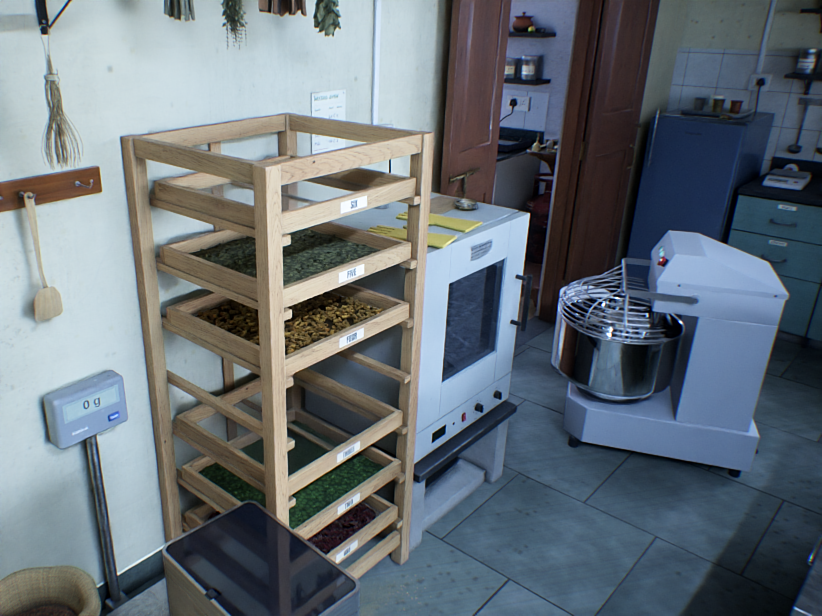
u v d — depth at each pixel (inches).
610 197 166.54
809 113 165.77
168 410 88.56
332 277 72.43
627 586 95.29
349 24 95.30
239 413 79.06
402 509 95.40
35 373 76.12
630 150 165.25
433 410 95.20
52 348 76.75
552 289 170.20
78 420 77.67
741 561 99.46
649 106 177.56
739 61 172.45
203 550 60.67
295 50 89.77
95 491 83.51
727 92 176.11
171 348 88.62
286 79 90.02
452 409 99.03
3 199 67.73
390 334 91.42
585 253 167.51
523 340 164.41
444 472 112.39
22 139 68.29
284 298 68.15
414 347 85.91
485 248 93.19
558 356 124.60
